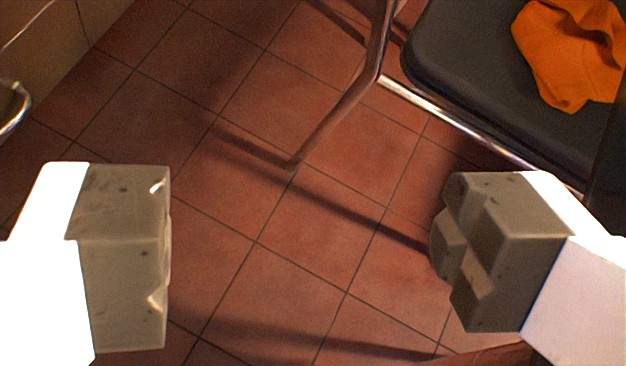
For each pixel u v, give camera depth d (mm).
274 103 1153
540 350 73
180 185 1039
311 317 990
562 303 69
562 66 716
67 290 55
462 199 76
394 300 1034
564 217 69
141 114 1081
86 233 55
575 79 712
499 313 73
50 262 51
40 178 62
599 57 755
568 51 728
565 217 69
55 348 56
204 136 1089
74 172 64
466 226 76
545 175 78
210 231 1015
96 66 1102
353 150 1146
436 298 1053
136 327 63
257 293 987
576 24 768
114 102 1079
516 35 738
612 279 63
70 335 58
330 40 1249
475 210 74
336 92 1196
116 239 55
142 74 1116
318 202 1083
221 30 1199
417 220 1112
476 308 71
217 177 1060
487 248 69
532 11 756
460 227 77
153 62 1133
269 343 957
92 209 58
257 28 1221
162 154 1056
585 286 66
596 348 67
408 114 1212
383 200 1114
